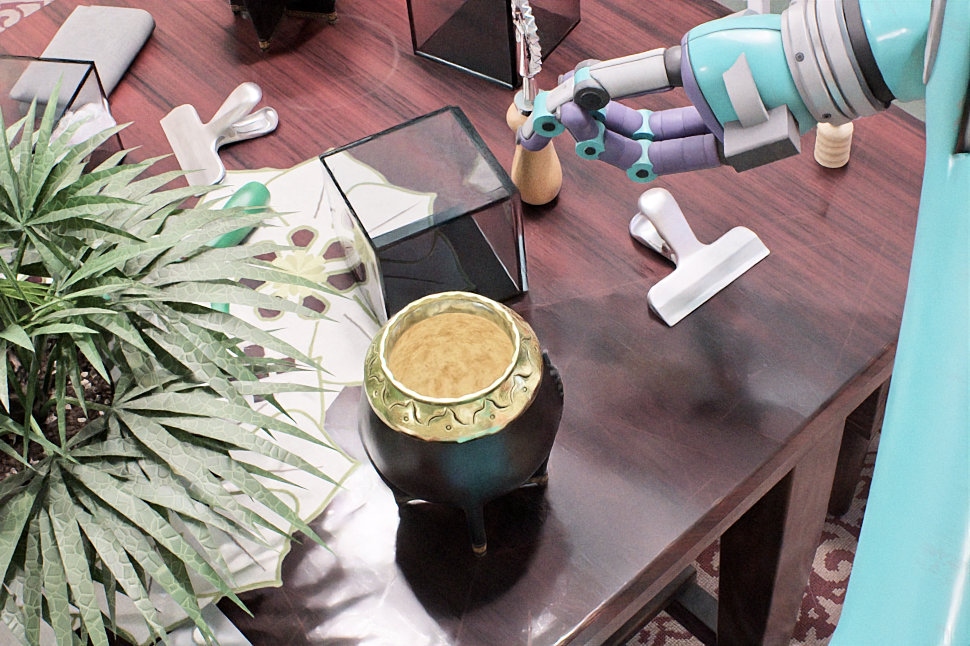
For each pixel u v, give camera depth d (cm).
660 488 70.5
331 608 67.6
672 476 70.9
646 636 130.5
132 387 63.8
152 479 60.3
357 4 95.7
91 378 68.5
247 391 63.7
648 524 69.3
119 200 59.7
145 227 68.3
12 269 69.2
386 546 69.5
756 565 97.9
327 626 67.0
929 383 35.0
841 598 131.4
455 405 60.5
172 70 92.9
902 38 59.3
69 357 57.8
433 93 89.5
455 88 89.7
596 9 93.7
